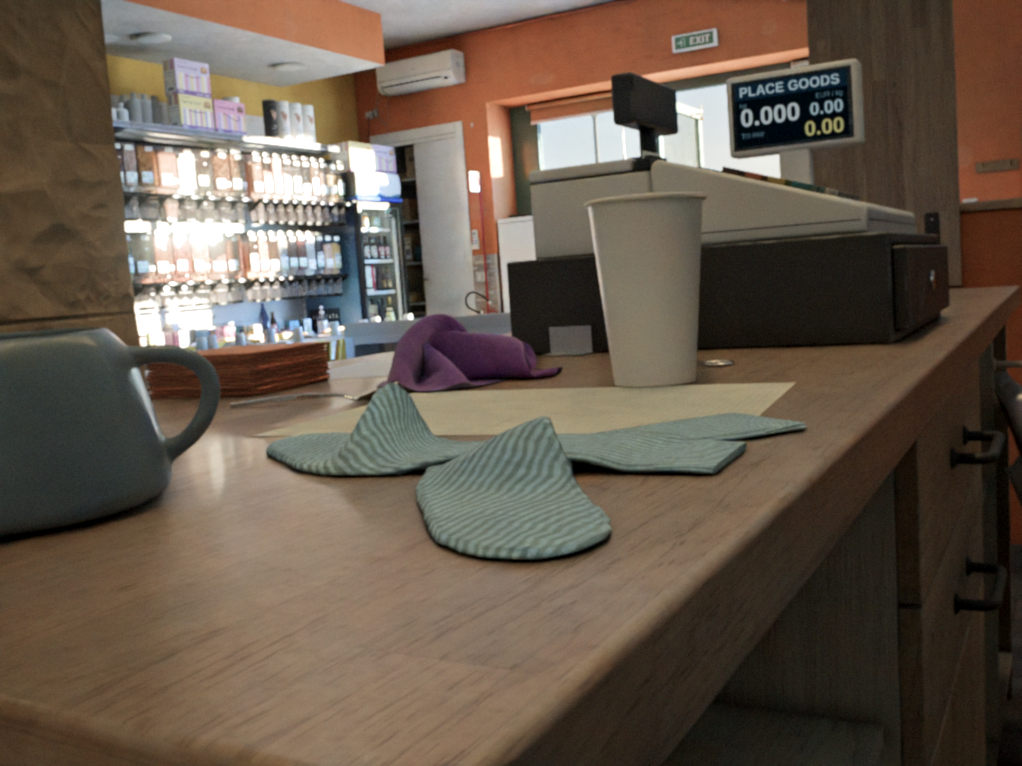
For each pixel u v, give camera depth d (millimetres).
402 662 225
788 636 809
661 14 7450
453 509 356
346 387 902
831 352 900
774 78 1892
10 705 218
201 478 483
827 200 980
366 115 8771
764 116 1909
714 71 7601
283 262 7323
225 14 6111
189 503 424
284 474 478
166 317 6898
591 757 210
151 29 6059
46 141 609
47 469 378
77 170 623
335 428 626
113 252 644
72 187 619
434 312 8764
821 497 404
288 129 7353
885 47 3126
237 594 287
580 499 360
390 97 8673
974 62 6476
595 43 7729
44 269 605
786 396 626
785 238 1006
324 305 8105
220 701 210
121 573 318
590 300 1082
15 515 371
